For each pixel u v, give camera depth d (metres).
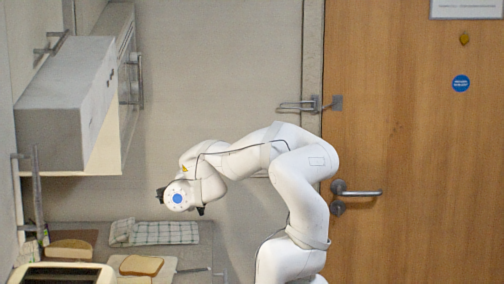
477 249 3.075
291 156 1.993
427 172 2.976
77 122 1.554
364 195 2.921
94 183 2.946
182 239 2.842
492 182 2.996
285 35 2.808
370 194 2.921
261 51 2.822
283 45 2.818
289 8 2.781
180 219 2.998
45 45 1.808
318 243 2.013
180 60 2.822
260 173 2.940
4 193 1.475
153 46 2.805
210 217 3.000
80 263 2.310
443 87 2.883
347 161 2.953
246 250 3.044
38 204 1.542
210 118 2.887
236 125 2.898
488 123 2.928
